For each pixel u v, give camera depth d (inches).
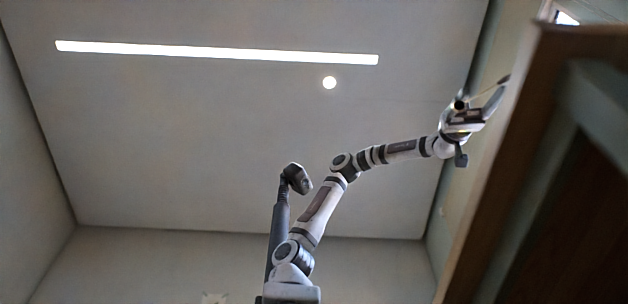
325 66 93.40
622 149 14.46
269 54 92.00
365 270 116.00
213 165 110.00
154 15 87.74
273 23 88.14
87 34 90.43
